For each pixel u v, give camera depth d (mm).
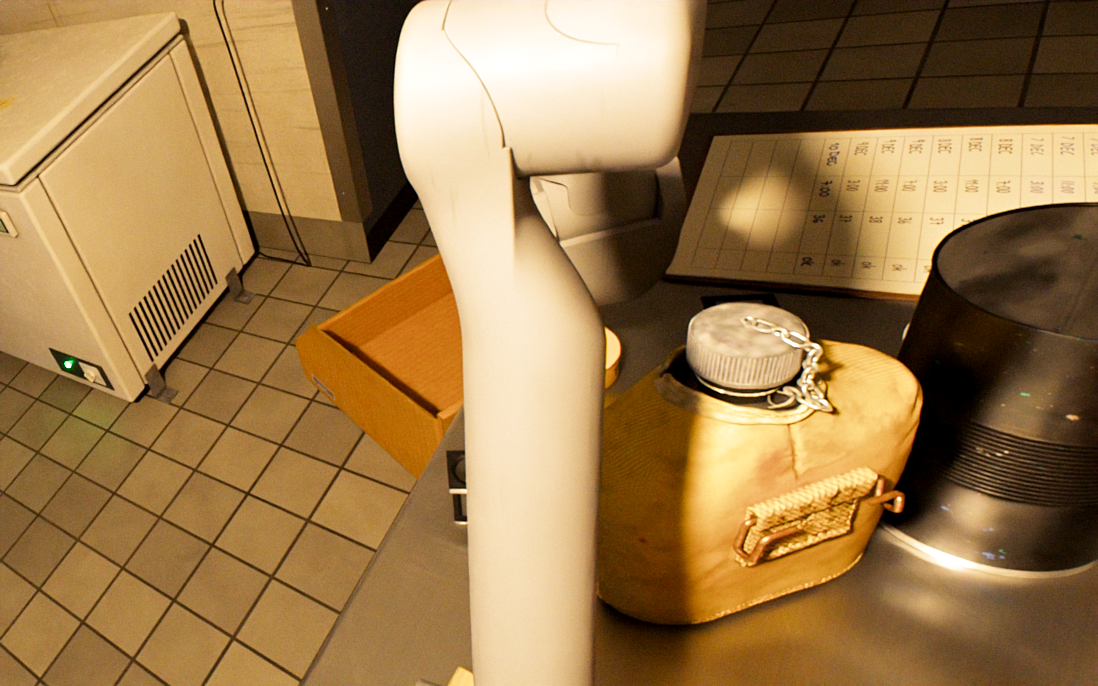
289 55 1775
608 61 207
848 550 451
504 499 288
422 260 2003
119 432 2025
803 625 461
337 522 1559
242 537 1630
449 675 516
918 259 587
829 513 411
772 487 402
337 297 2040
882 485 399
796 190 675
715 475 398
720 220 684
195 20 1889
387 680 530
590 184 461
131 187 1816
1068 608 421
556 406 264
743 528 405
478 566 314
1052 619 420
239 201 2266
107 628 1611
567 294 253
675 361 424
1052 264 406
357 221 2000
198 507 1737
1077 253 397
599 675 482
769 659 455
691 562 433
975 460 408
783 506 394
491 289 259
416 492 622
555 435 268
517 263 251
